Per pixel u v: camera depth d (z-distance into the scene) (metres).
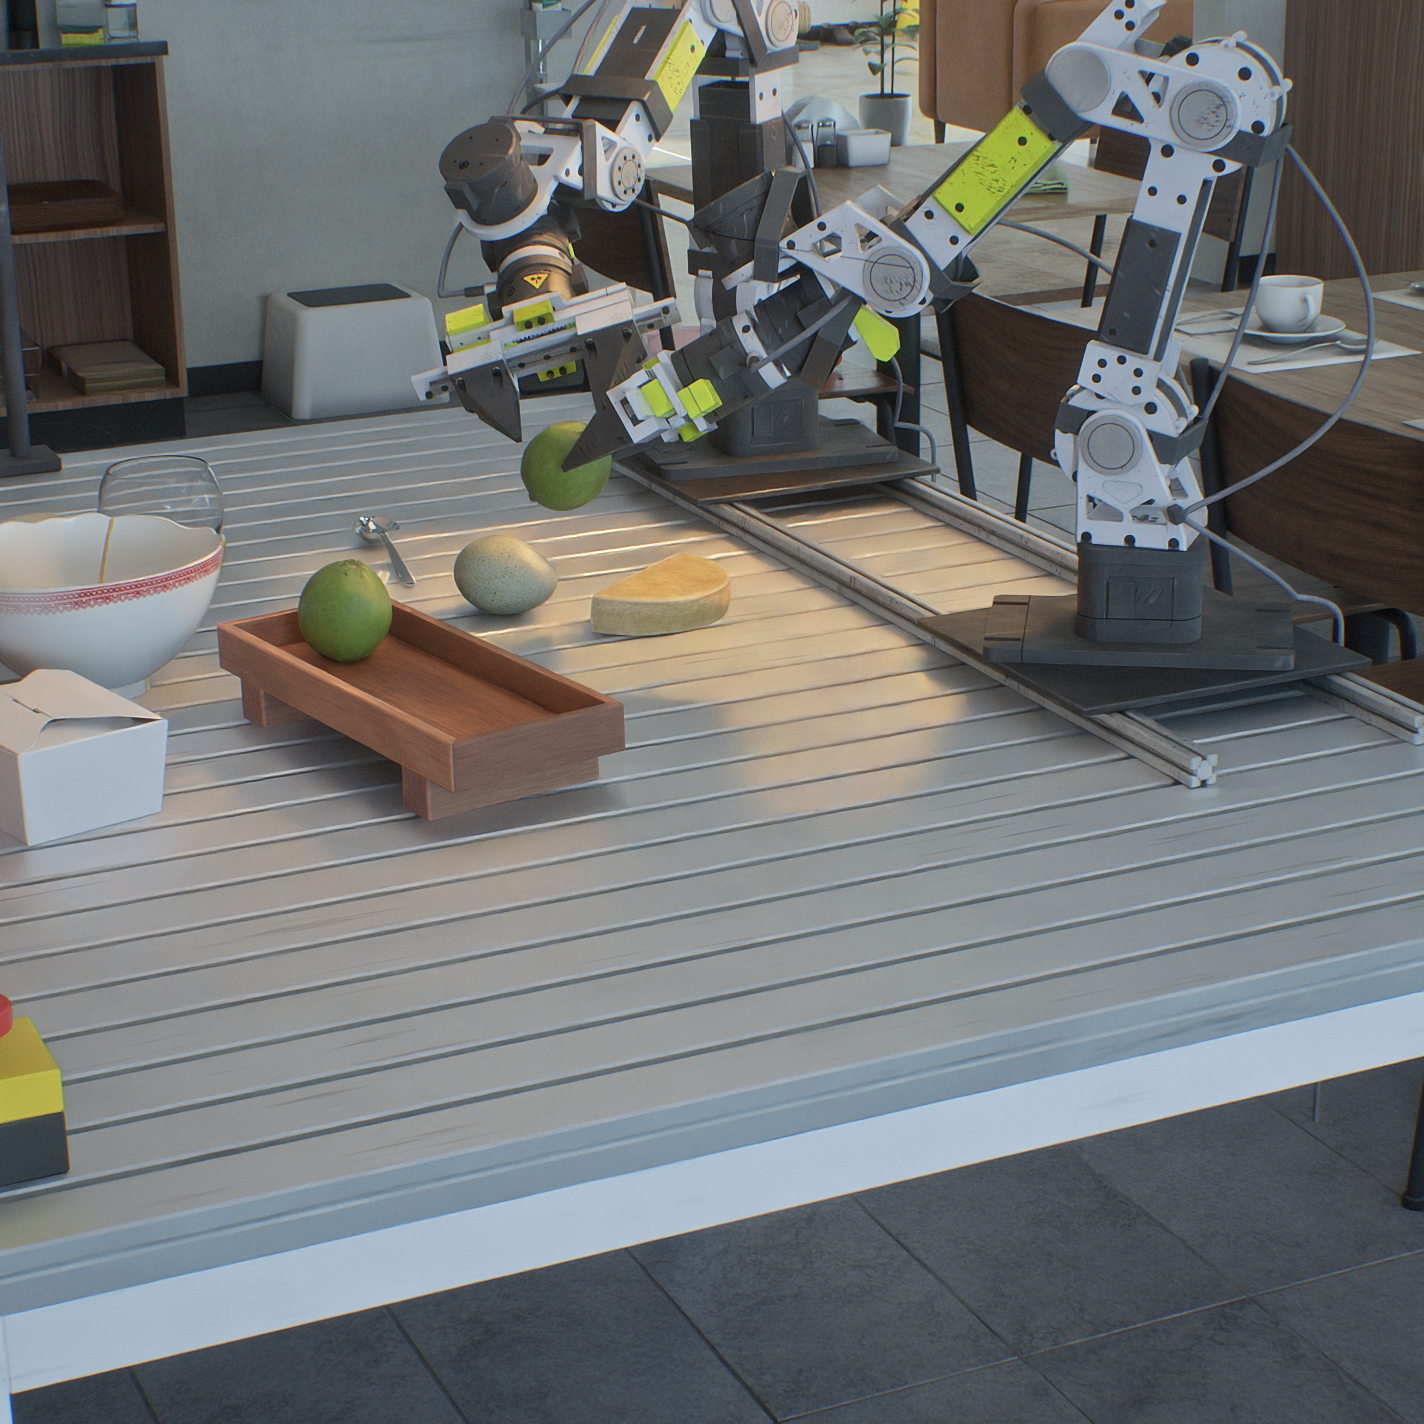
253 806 1.876
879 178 5.120
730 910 1.703
